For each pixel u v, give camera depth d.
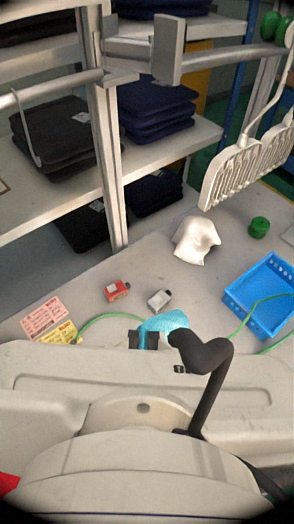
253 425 0.109
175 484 0.054
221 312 0.627
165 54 0.287
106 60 0.349
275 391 0.134
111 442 0.069
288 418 0.112
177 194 1.191
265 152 0.668
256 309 0.629
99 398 0.117
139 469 0.060
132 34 0.470
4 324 0.601
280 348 0.574
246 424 0.110
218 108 2.977
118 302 0.640
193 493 0.052
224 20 0.605
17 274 0.957
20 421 0.103
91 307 0.632
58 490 0.053
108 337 0.588
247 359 0.166
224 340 0.052
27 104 1.805
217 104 3.045
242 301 0.642
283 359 0.559
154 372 0.148
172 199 1.173
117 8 0.578
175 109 0.811
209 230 0.698
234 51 0.340
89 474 0.057
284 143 0.704
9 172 0.758
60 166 0.694
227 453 0.074
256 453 0.105
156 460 0.063
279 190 2.099
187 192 1.238
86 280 0.676
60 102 0.831
